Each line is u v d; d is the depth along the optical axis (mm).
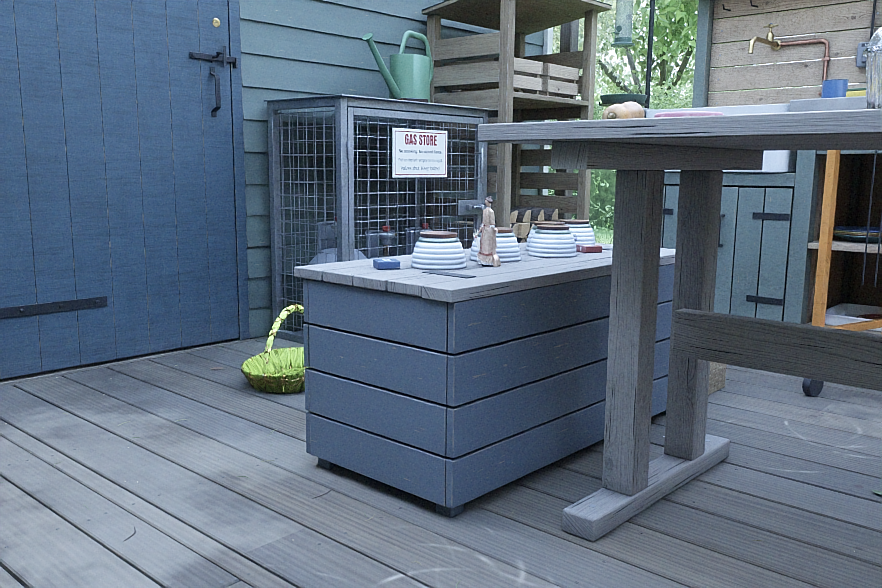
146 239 2735
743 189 2878
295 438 1989
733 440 1996
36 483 1686
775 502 1635
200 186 2862
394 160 2939
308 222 2931
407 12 3514
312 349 1730
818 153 2696
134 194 2685
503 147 3358
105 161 2600
